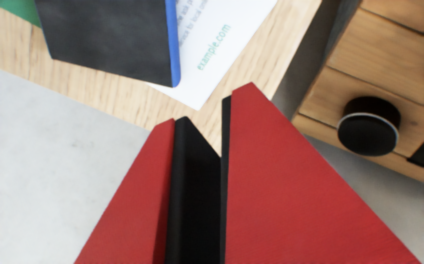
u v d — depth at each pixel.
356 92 0.940
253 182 0.077
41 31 0.382
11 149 0.956
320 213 0.068
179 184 0.087
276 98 1.099
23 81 1.015
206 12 0.329
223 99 0.094
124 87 0.398
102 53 0.361
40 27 0.377
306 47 1.167
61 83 0.415
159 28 0.332
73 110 1.008
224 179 0.083
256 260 0.068
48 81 0.418
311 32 1.187
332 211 0.068
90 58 0.368
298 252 0.066
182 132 0.094
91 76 0.400
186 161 0.090
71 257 0.896
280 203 0.073
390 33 0.841
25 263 0.879
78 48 0.364
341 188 0.069
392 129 0.918
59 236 0.907
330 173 0.072
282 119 0.083
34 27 0.381
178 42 0.347
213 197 0.094
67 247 0.902
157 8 0.322
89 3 0.334
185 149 0.092
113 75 0.393
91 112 1.013
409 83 0.896
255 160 0.080
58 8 0.344
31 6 0.366
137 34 0.341
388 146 0.939
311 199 0.070
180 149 0.092
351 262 0.062
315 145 1.069
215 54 0.350
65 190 0.942
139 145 1.002
